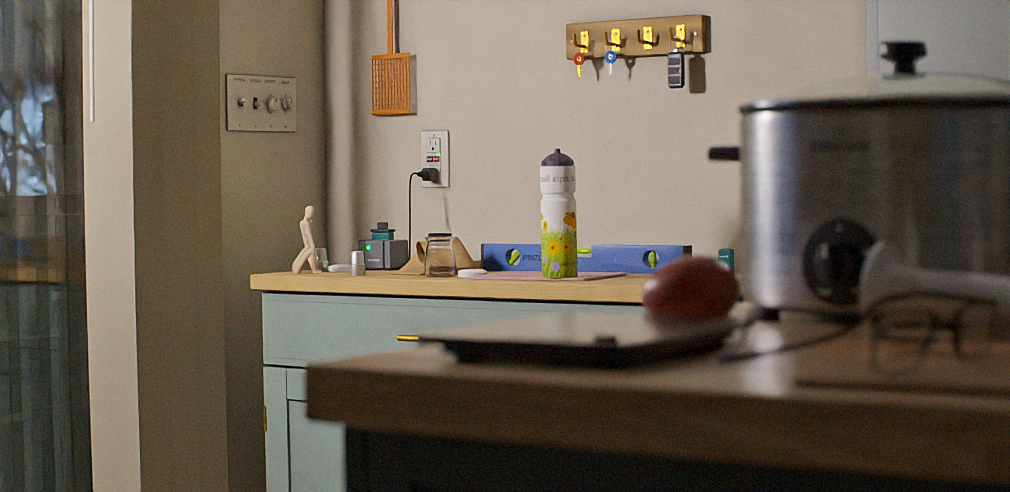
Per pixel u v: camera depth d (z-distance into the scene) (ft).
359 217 11.862
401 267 11.136
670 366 3.576
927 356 3.528
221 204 10.794
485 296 9.715
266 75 11.514
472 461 3.642
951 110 4.284
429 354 3.902
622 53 10.541
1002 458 2.840
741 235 4.782
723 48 10.206
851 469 3.006
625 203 10.637
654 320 4.044
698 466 3.329
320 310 10.481
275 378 10.723
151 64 10.315
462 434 3.491
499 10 11.127
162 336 10.385
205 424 10.788
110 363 10.134
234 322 11.280
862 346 3.926
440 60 11.415
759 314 4.672
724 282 4.360
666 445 3.218
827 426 3.027
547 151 10.954
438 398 3.522
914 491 3.073
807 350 3.859
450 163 11.397
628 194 10.622
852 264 4.361
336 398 3.680
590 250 10.495
